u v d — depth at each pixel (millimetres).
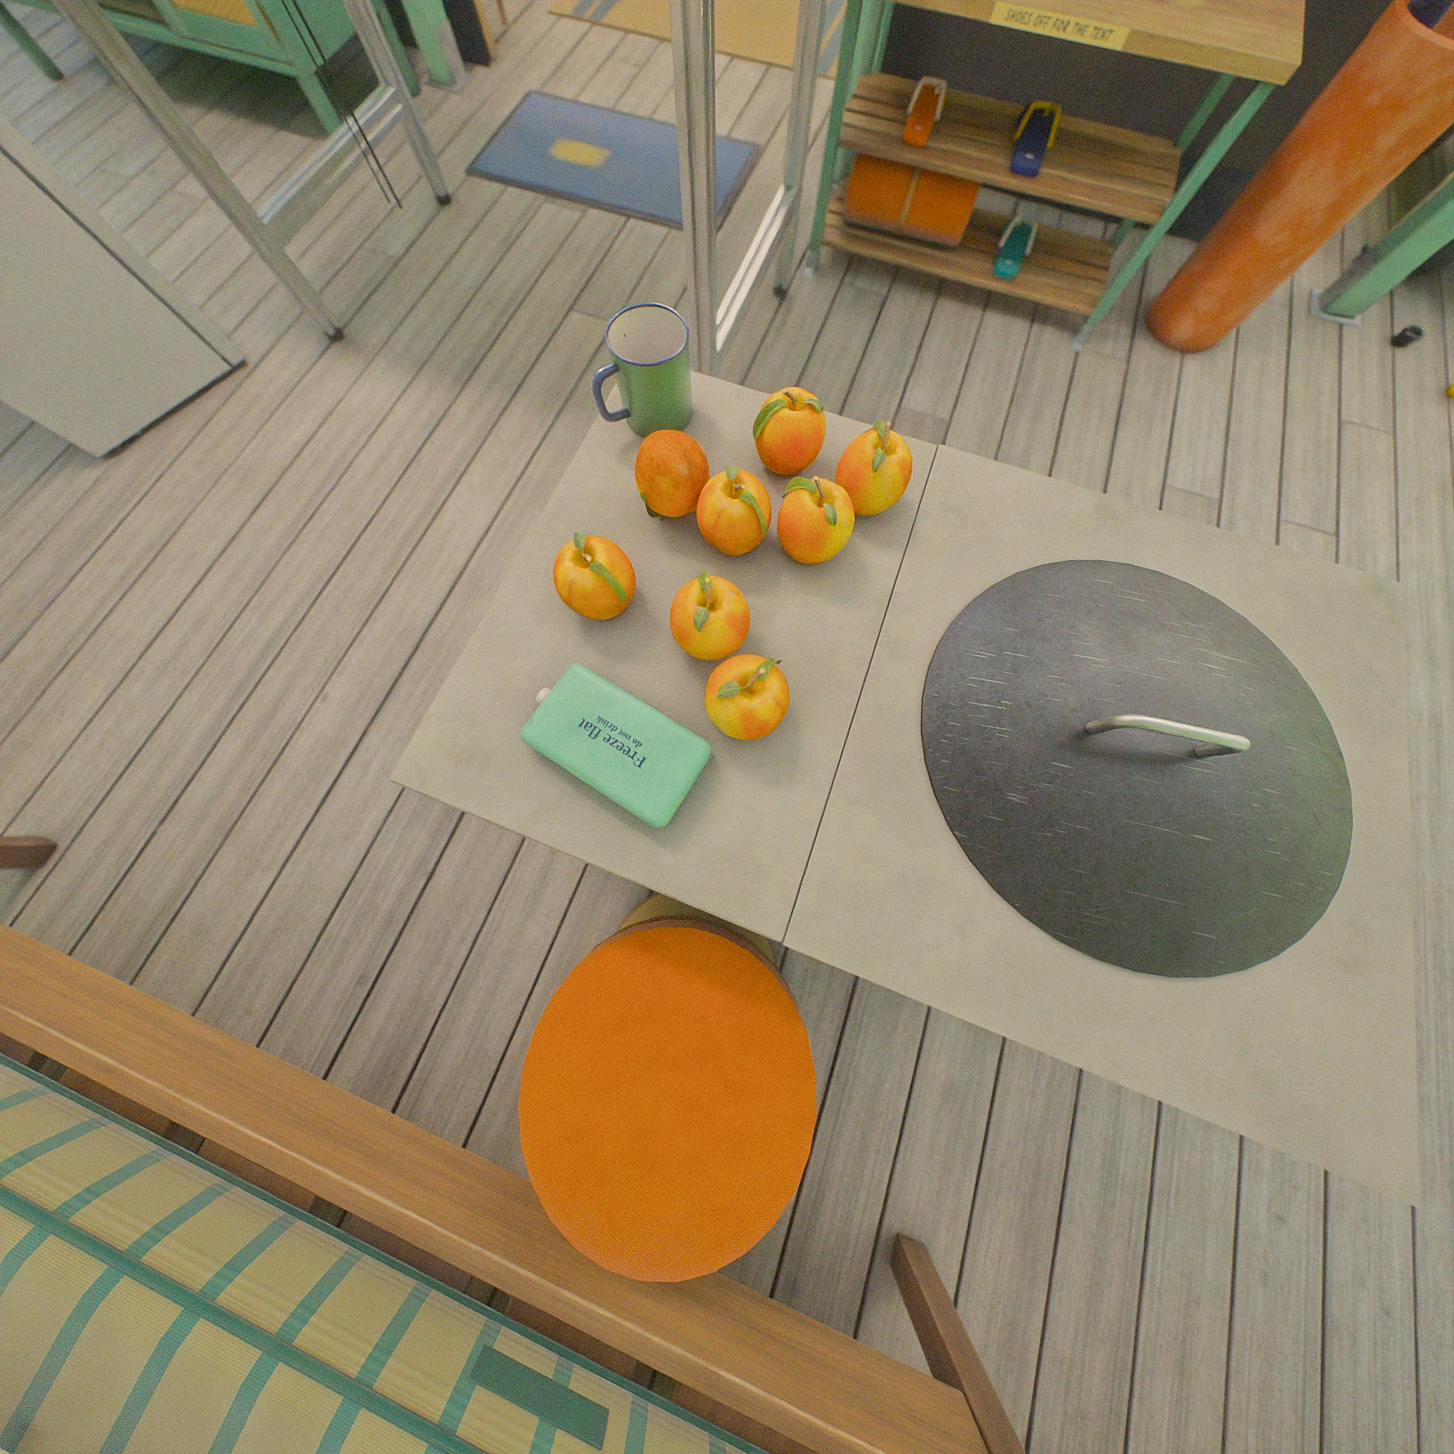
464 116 1441
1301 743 391
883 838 377
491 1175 542
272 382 1145
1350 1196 720
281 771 885
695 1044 450
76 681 931
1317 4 966
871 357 1183
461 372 1159
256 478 1068
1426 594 1009
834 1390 459
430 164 1244
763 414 416
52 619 968
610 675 414
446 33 1399
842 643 424
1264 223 965
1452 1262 699
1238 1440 644
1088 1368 663
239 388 1139
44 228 843
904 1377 498
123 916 814
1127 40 789
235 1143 482
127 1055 514
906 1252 669
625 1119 433
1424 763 907
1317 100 872
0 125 760
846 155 1224
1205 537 458
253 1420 348
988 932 359
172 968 793
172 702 921
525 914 820
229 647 954
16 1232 381
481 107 1460
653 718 370
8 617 968
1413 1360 668
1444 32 813
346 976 792
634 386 427
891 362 1179
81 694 924
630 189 1343
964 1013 343
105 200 1323
